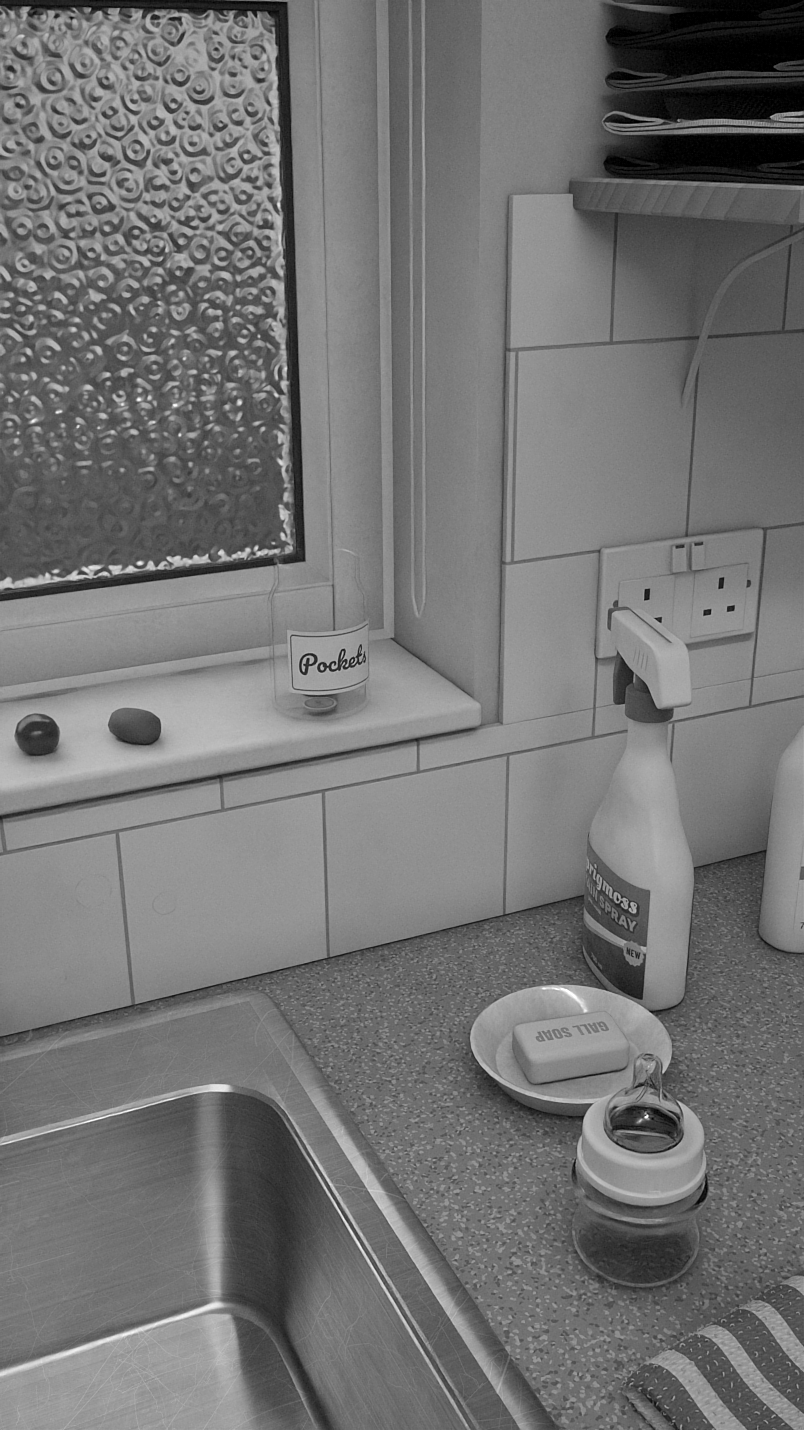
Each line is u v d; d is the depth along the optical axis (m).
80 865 0.946
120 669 1.079
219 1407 0.880
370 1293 0.769
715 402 1.031
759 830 1.199
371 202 1.036
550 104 0.909
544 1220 0.797
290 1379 0.901
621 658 0.973
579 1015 0.936
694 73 0.891
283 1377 0.902
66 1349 0.921
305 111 1.002
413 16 0.954
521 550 1.005
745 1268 0.760
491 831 1.080
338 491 1.105
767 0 0.847
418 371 1.039
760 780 1.179
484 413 0.966
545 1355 0.706
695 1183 0.729
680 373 1.010
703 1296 0.741
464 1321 0.723
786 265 1.016
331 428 1.085
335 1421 0.848
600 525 1.026
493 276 0.934
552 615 1.035
